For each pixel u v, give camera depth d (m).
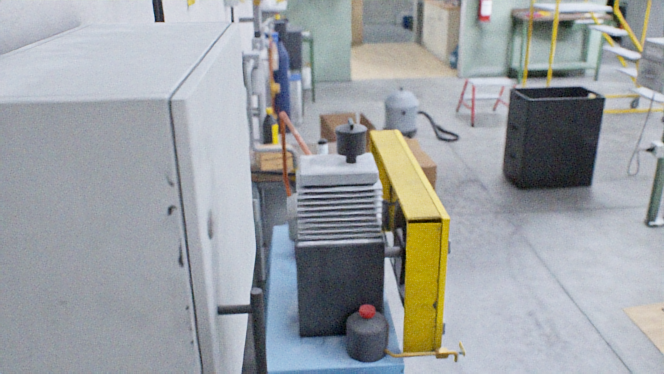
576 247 3.791
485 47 8.461
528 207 4.378
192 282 0.522
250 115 2.622
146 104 0.450
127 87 0.480
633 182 4.807
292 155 2.711
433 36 10.293
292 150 2.696
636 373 2.675
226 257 0.651
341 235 1.699
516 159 4.710
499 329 2.994
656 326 2.978
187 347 0.534
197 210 0.488
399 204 1.835
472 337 2.936
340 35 8.263
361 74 9.018
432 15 10.310
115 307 0.514
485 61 8.537
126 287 0.507
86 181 0.470
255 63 2.845
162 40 0.725
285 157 2.420
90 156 0.462
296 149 3.175
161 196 0.478
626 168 5.108
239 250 0.786
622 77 8.567
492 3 8.238
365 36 12.829
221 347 0.587
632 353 2.805
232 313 0.568
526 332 2.968
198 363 0.543
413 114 5.887
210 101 0.575
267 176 2.842
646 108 6.947
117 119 0.453
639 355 2.791
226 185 0.674
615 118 6.569
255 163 2.978
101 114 0.450
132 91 0.466
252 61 2.795
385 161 1.970
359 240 1.703
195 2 1.940
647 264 3.579
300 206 1.671
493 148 5.657
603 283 3.386
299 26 6.807
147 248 0.495
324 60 8.378
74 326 0.518
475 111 6.924
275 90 5.249
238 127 0.833
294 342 1.785
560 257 3.673
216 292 0.568
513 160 4.774
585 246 3.802
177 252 0.498
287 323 1.876
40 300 0.507
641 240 3.869
